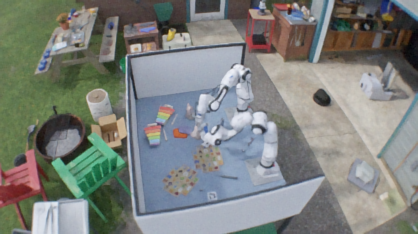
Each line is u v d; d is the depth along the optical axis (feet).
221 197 7.635
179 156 8.659
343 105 14.435
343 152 12.029
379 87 14.118
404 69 17.784
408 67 18.081
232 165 8.451
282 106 14.254
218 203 5.329
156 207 7.337
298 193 5.993
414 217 9.037
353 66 17.409
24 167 9.340
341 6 15.062
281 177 8.085
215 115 9.991
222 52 9.919
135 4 18.724
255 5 21.667
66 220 6.962
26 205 9.433
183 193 7.681
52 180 10.523
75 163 9.736
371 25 16.009
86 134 12.288
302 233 9.226
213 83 10.876
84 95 14.576
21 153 11.401
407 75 17.196
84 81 15.479
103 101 12.292
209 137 7.660
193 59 9.853
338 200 10.179
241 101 9.361
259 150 8.882
